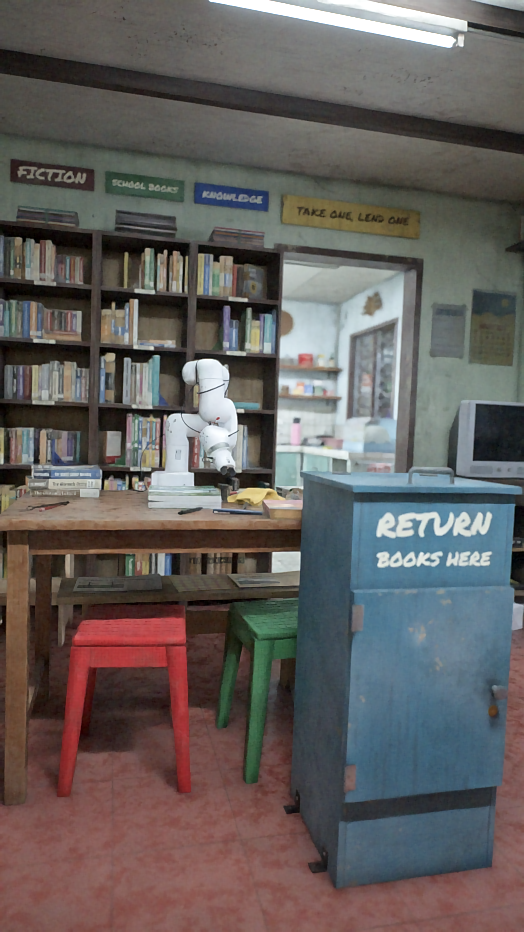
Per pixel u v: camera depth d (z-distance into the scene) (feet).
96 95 8.998
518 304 12.724
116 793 5.324
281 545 5.529
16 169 10.369
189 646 8.915
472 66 7.956
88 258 10.749
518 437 11.363
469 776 4.414
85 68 8.188
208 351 10.400
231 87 8.632
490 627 4.369
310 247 11.616
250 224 11.365
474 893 4.314
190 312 10.281
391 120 9.191
